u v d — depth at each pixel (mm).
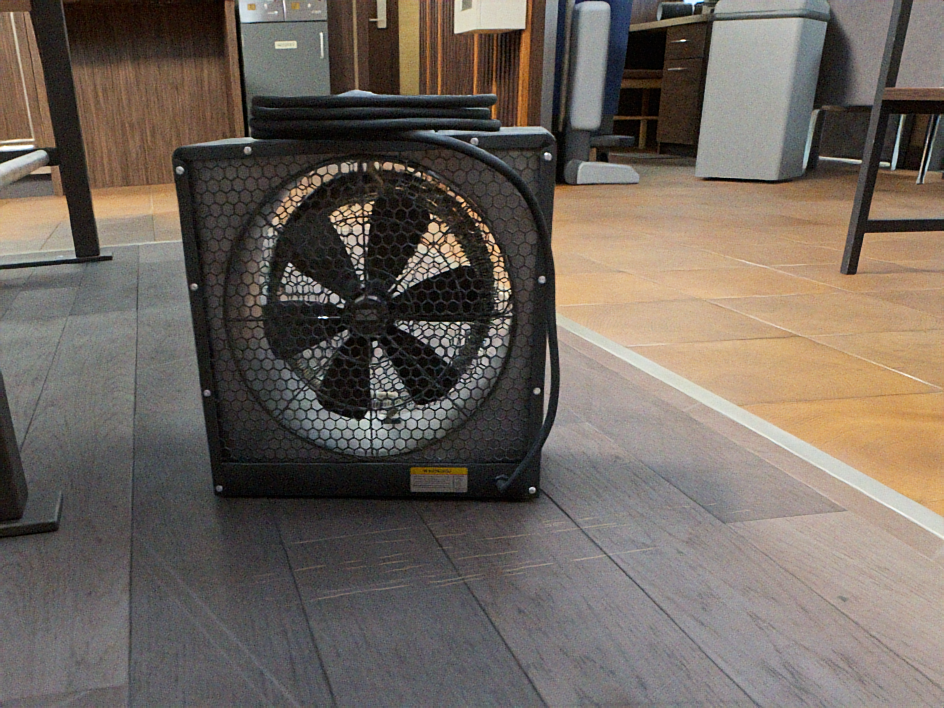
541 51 3452
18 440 1065
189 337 1492
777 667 609
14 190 4231
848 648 627
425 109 676
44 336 1549
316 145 709
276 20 5535
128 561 773
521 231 728
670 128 5594
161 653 645
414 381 835
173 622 682
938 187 3715
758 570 729
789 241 2317
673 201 3203
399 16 8145
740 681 596
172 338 1491
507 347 779
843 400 1118
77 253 2284
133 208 3498
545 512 835
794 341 1382
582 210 2974
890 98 1688
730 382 1190
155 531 824
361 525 821
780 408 1092
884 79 1694
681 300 1659
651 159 5358
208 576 744
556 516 827
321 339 819
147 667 630
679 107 5460
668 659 621
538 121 3586
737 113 3777
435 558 760
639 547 769
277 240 839
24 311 1755
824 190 3571
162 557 777
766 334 1422
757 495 862
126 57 4255
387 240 769
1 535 822
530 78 3504
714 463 936
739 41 3650
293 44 5622
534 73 3489
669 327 1469
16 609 707
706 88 3807
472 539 790
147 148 4480
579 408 1102
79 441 1051
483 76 3905
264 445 861
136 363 1358
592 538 786
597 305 1627
